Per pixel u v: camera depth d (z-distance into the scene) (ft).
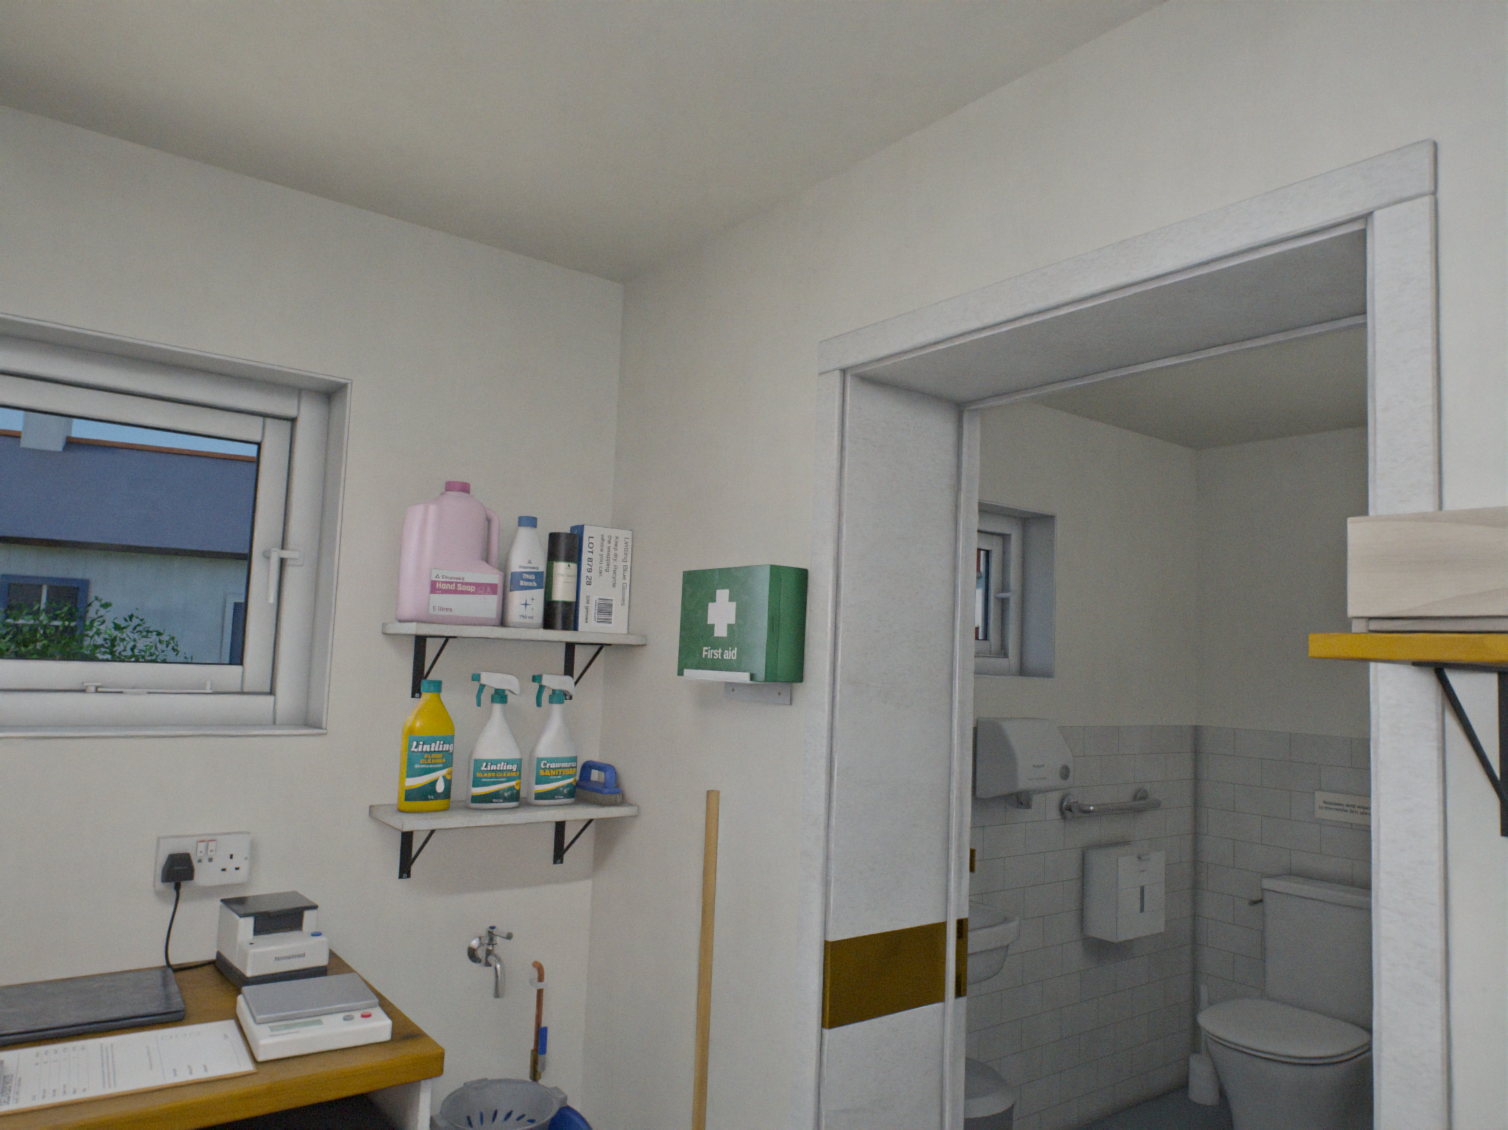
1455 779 3.315
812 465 6.018
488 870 7.172
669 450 7.289
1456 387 3.406
